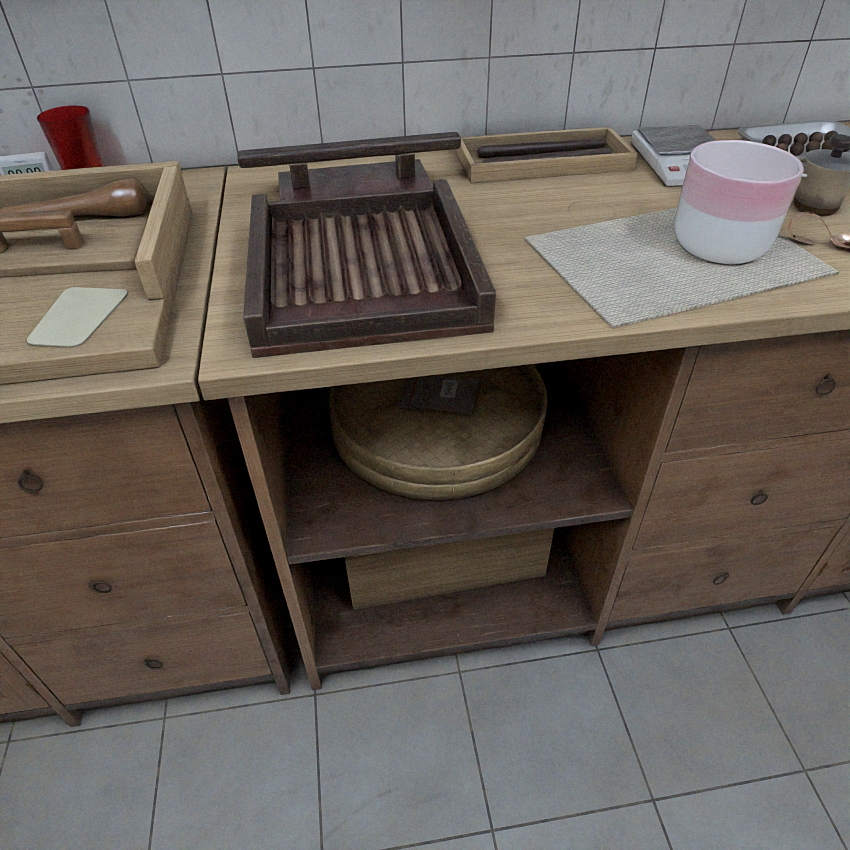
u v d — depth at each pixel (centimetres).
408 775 124.3
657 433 99.1
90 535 94.5
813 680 136.4
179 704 134.6
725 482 110.0
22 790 123.0
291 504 113.4
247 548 107.7
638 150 120.0
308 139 118.4
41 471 84.9
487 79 116.2
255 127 115.6
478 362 80.1
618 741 128.3
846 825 117.0
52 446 82.5
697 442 101.7
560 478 116.9
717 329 82.5
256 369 76.6
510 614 138.4
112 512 92.1
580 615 138.0
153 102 110.3
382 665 140.0
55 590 101.7
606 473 117.6
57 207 95.3
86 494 89.0
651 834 116.6
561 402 131.4
